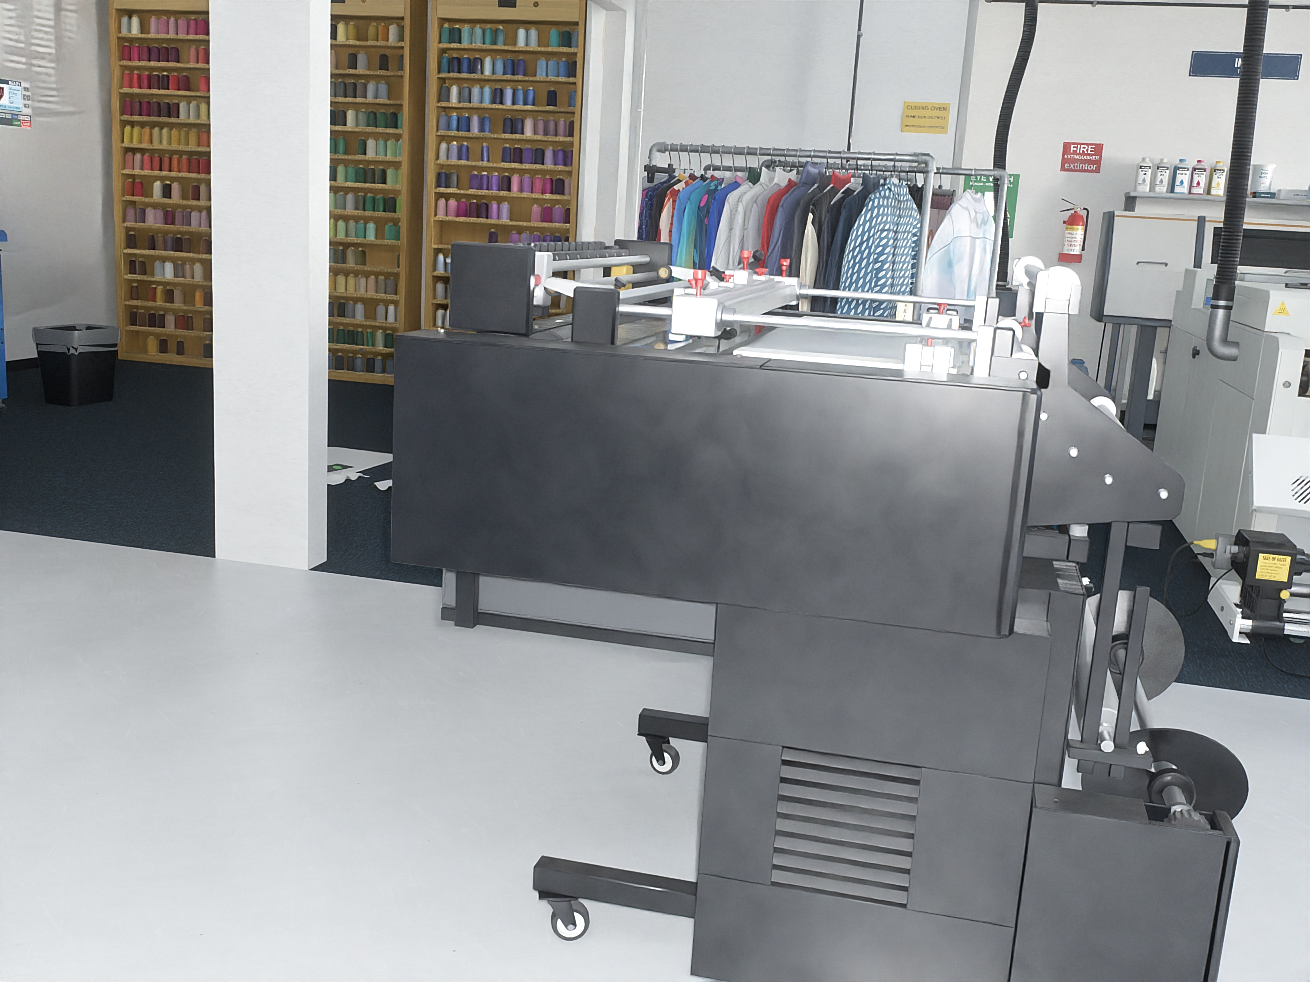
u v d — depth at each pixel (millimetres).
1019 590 1654
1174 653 2314
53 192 7716
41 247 7666
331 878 2158
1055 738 1680
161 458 5388
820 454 1575
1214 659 3592
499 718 2874
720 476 1609
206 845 2241
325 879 2153
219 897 2079
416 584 3838
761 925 1756
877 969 1729
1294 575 3423
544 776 2594
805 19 7398
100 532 4196
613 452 1636
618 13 7439
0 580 3636
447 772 2585
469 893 2137
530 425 1655
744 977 1777
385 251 7966
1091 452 1596
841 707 1671
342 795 2459
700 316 1686
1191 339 4899
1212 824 1633
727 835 1743
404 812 2406
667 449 1618
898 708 1654
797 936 1747
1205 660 3579
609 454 1637
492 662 3223
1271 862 2417
